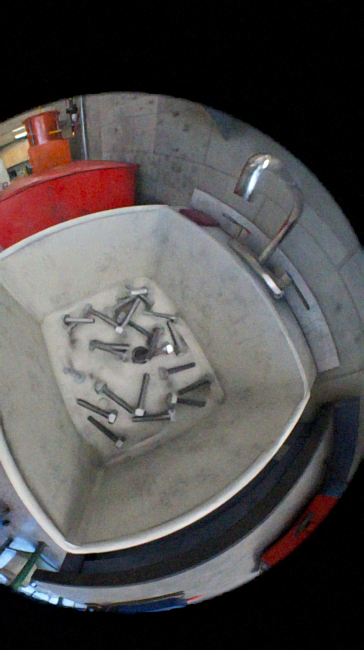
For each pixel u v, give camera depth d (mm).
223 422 311
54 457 226
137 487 225
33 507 103
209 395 454
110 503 195
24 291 362
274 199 90
